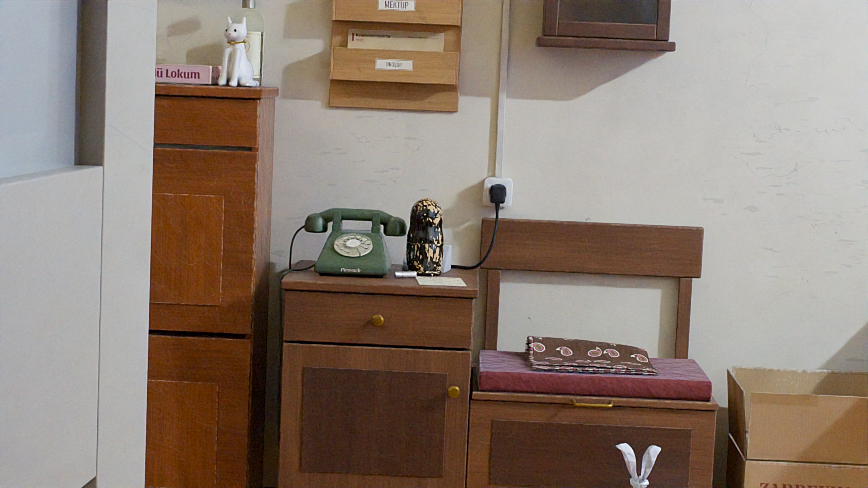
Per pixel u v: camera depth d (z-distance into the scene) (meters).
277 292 4.171
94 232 0.942
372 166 4.135
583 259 4.115
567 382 3.778
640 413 3.780
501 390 3.787
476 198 4.137
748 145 4.109
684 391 3.776
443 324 3.767
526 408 3.785
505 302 4.160
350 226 4.151
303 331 3.776
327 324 3.773
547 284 4.154
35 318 0.848
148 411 3.892
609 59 4.097
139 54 1.014
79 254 0.916
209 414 3.890
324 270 3.849
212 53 4.117
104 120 0.951
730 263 4.138
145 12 1.023
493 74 4.107
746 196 4.121
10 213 0.803
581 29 3.966
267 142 4.003
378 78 4.057
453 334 3.768
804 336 4.152
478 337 4.171
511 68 4.104
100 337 0.963
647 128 4.111
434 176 4.134
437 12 4.038
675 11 4.082
